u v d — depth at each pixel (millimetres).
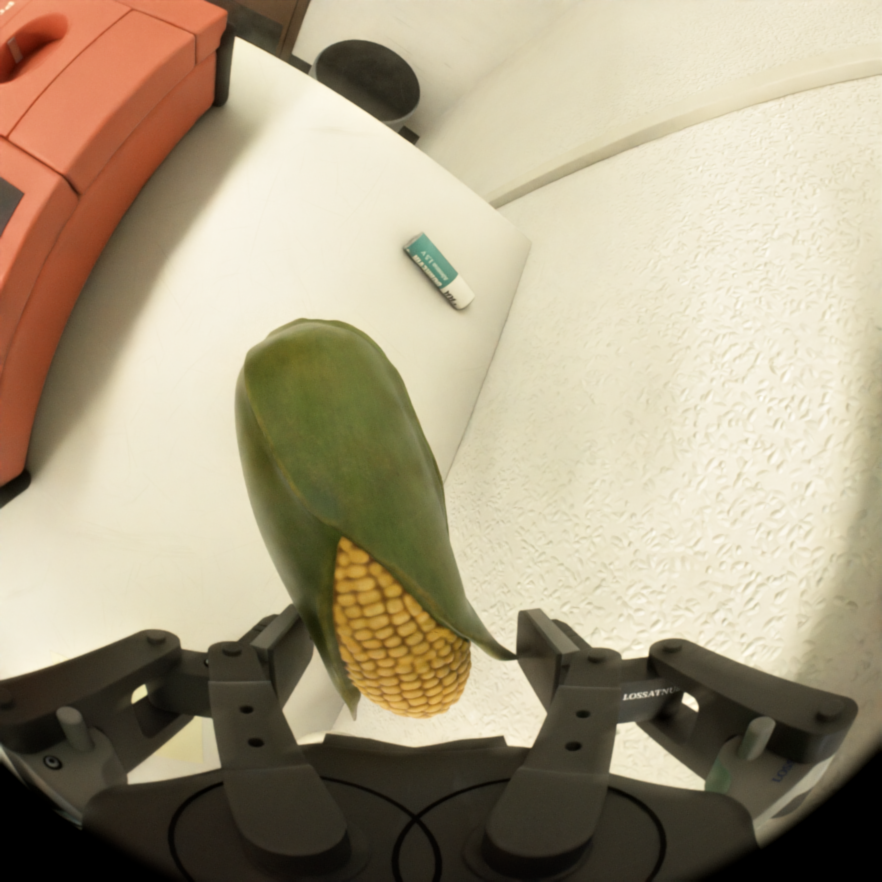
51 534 90
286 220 166
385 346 193
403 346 199
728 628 63
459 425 217
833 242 78
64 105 56
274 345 97
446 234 216
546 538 140
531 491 160
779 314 95
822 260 82
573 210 236
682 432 114
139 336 128
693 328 128
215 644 54
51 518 92
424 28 734
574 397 167
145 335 130
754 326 104
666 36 220
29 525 83
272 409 85
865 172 63
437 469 110
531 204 289
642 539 106
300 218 170
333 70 657
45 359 91
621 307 167
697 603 77
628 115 226
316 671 157
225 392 149
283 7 710
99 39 57
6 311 56
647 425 128
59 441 102
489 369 234
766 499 76
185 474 136
